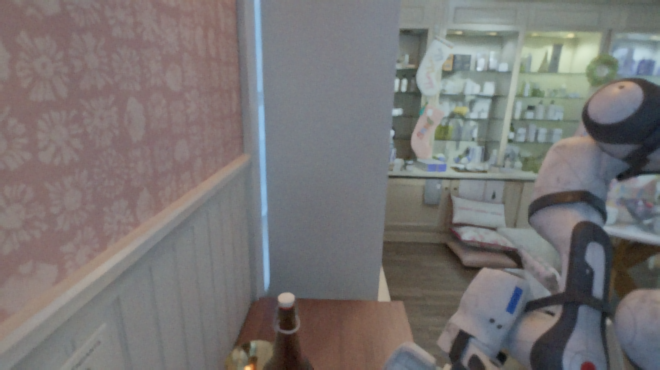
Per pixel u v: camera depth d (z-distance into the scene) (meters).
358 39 0.890
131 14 0.384
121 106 0.371
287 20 0.881
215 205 0.663
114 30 0.356
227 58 0.716
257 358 0.658
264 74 0.920
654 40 3.318
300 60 0.908
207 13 0.602
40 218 0.273
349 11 0.871
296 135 0.966
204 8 0.588
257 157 0.938
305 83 0.925
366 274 1.089
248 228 0.919
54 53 0.282
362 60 0.905
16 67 0.249
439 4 2.954
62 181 0.294
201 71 0.583
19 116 0.253
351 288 1.105
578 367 0.459
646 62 3.144
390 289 2.556
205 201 0.569
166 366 0.485
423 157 3.280
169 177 0.483
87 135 0.322
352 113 0.945
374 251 1.065
